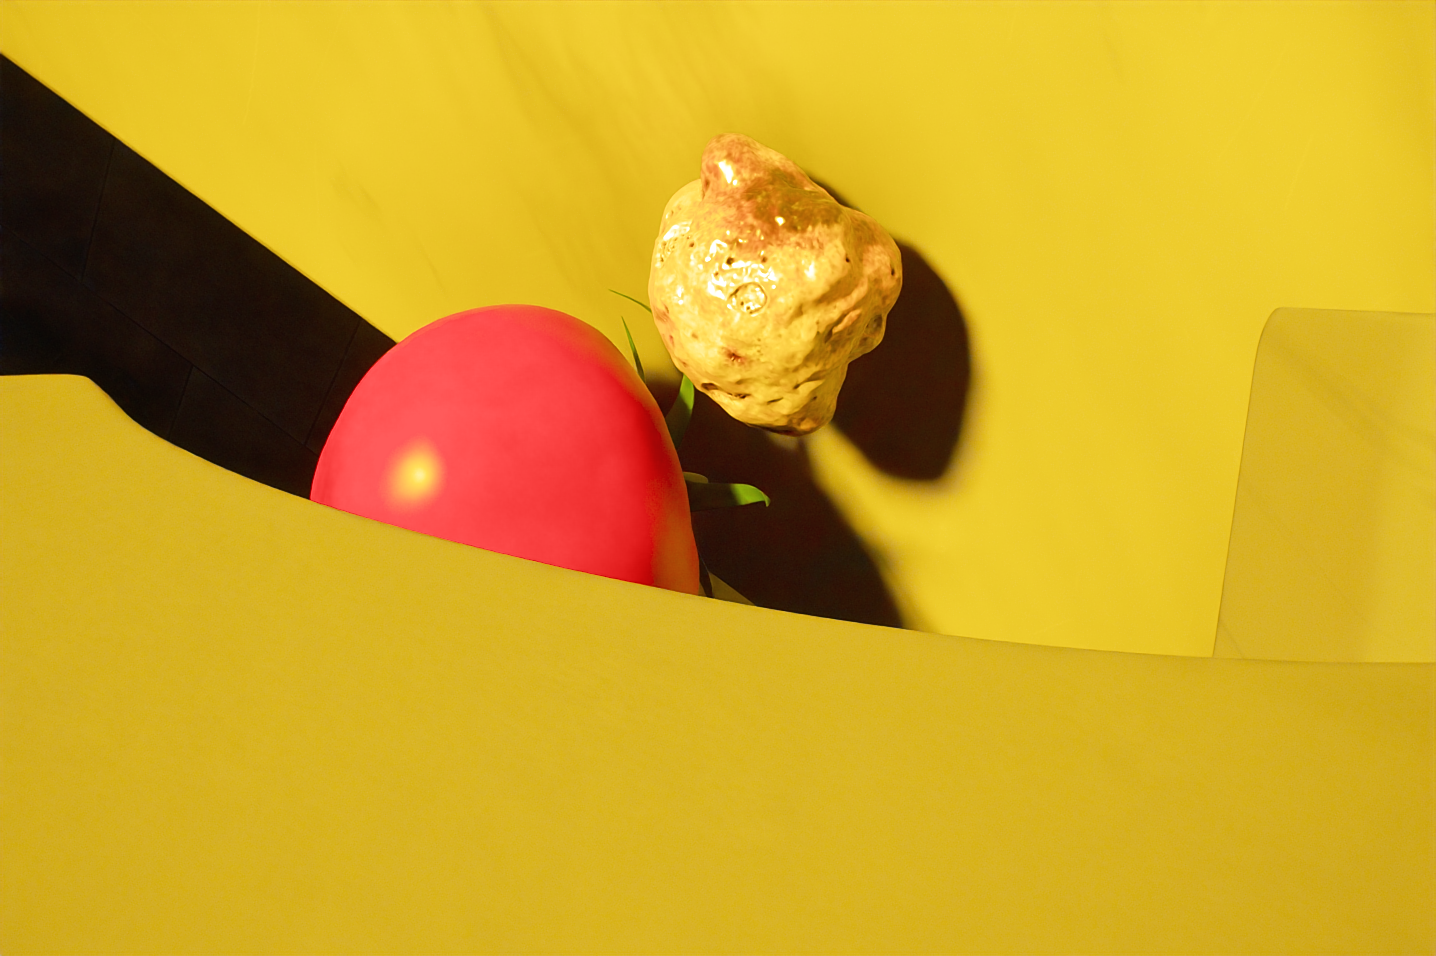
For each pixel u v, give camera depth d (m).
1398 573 0.089
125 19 0.295
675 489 0.249
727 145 0.241
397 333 0.316
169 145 0.311
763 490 0.300
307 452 1.872
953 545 0.289
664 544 0.245
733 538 0.312
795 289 0.230
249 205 0.311
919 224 0.251
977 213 0.245
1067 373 0.256
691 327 0.237
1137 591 0.277
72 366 1.965
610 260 0.282
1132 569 0.275
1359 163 0.216
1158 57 0.218
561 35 0.257
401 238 0.300
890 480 0.286
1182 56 0.217
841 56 0.238
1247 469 0.114
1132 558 0.273
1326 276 0.227
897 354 0.268
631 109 0.260
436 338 0.247
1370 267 0.224
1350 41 0.206
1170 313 0.242
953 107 0.236
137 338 1.876
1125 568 0.275
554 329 0.249
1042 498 0.274
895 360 0.269
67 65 0.309
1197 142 0.223
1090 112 0.227
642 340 0.290
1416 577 0.088
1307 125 0.215
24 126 1.730
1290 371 0.106
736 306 0.232
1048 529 0.277
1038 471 0.271
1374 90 0.209
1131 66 0.221
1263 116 0.217
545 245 0.286
